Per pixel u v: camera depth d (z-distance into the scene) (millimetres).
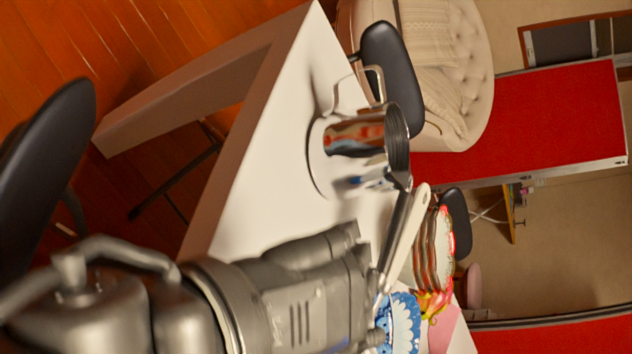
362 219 588
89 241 128
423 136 1641
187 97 647
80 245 124
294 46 477
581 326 1556
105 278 131
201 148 1204
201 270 168
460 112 1717
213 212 362
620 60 2114
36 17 698
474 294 2486
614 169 2617
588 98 2065
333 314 214
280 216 424
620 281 2212
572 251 2583
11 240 201
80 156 295
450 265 637
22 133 198
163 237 1042
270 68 472
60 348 90
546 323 1631
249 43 564
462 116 1702
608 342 1559
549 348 1735
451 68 2038
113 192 909
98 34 879
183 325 133
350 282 221
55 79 761
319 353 213
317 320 206
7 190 186
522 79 2315
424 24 1704
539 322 1657
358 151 439
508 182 2360
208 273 165
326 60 541
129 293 121
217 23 1301
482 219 3198
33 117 208
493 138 2422
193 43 1198
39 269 688
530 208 2995
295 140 461
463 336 1108
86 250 125
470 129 1811
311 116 495
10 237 199
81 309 101
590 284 2359
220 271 169
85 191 832
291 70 466
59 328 91
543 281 2604
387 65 902
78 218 418
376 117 437
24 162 201
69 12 791
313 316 204
